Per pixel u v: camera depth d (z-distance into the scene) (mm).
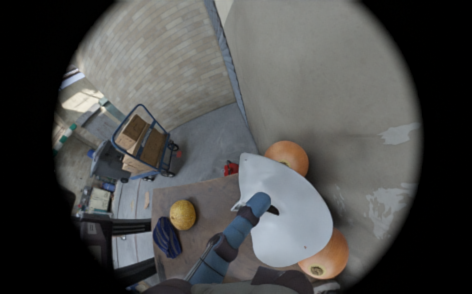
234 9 117
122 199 1045
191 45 739
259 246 89
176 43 643
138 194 1050
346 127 59
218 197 165
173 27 455
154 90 1034
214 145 1243
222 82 1342
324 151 105
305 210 68
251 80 347
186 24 485
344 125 61
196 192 180
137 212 820
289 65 110
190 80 1157
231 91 1524
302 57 77
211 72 1154
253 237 104
